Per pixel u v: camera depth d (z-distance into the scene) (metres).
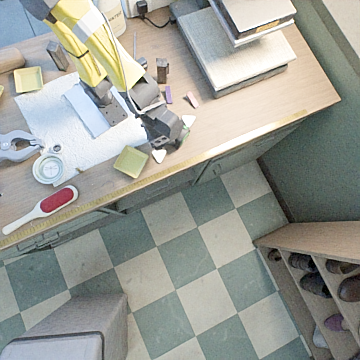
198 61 0.849
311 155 1.207
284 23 0.708
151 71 0.864
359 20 0.749
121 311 1.331
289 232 1.432
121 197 0.781
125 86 0.508
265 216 1.707
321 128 1.073
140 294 1.550
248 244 1.661
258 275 1.626
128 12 0.875
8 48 0.842
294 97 0.885
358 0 0.729
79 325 1.034
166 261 1.601
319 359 1.459
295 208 1.556
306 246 1.060
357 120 0.896
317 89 0.899
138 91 0.529
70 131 0.800
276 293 1.611
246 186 1.739
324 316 1.222
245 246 1.657
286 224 1.685
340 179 1.094
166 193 1.582
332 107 0.974
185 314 1.547
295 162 1.353
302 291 1.238
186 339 1.519
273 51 0.827
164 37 0.895
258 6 0.674
